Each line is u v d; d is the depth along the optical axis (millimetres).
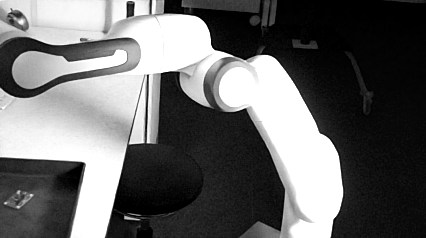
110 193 1888
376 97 4089
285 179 1671
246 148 3566
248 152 3538
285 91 1610
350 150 3617
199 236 2997
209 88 1501
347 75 4287
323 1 5220
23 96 1338
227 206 3175
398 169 3507
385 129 3808
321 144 1666
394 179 3435
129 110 2238
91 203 1848
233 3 4658
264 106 1607
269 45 4316
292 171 1652
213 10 4946
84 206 1836
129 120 2190
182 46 1496
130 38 1424
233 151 3536
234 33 4663
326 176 1643
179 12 4878
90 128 2138
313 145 1651
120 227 3009
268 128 1634
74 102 2254
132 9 2512
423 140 3743
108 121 2177
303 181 1637
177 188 2373
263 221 3107
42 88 1339
